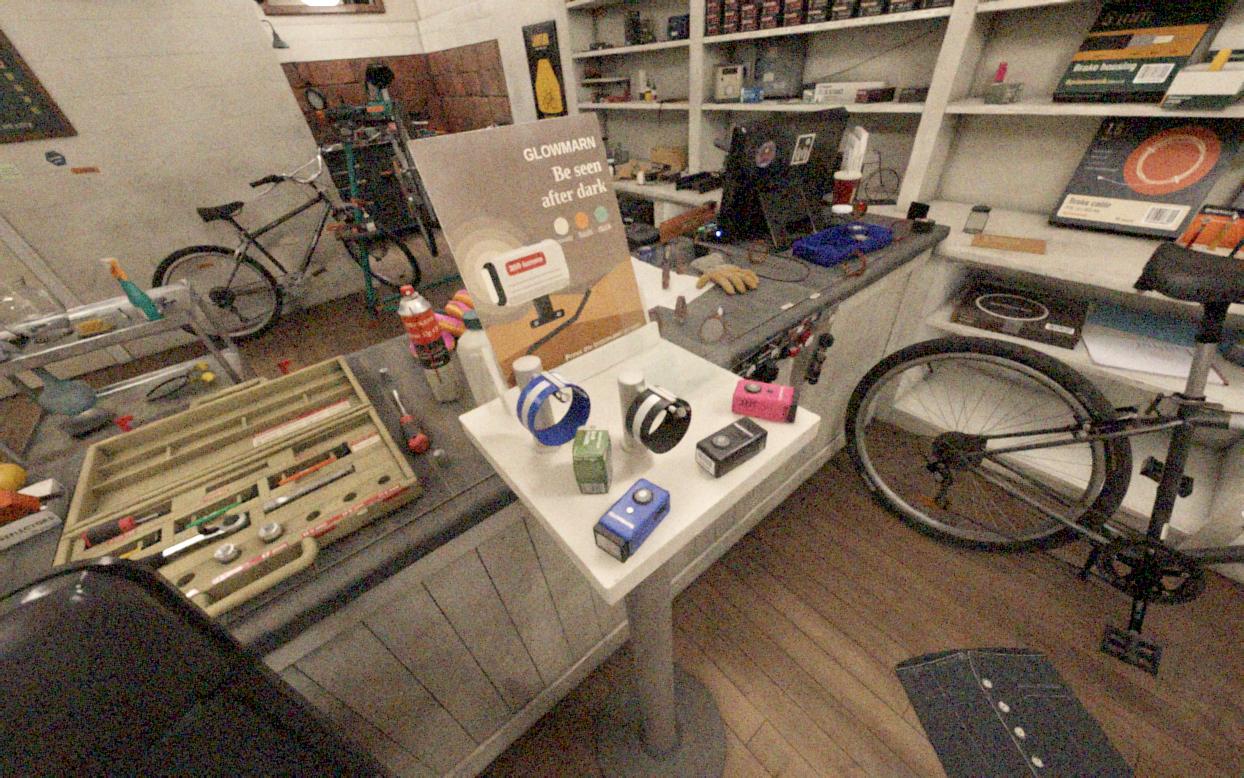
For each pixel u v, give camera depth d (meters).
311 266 3.519
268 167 3.110
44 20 2.322
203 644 0.378
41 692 0.300
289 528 0.631
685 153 2.783
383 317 3.357
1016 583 1.405
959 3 1.450
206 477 0.718
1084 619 1.306
